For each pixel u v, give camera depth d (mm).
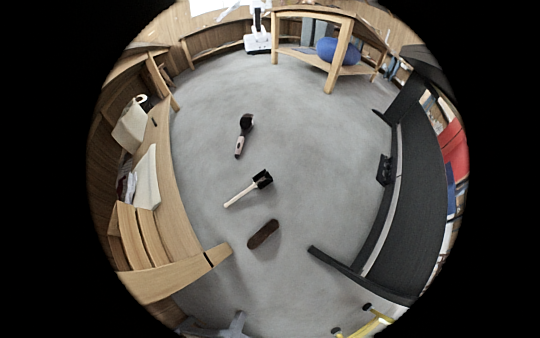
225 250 387
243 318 229
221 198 535
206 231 466
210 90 908
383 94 1108
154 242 191
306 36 1272
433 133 199
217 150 637
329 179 581
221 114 753
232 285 361
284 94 844
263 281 383
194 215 492
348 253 429
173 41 648
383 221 406
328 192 555
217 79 1005
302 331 191
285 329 213
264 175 568
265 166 603
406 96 449
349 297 300
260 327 220
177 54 991
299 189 561
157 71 360
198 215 494
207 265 230
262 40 1115
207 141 662
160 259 167
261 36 1047
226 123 717
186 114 781
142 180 319
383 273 193
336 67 624
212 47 1397
